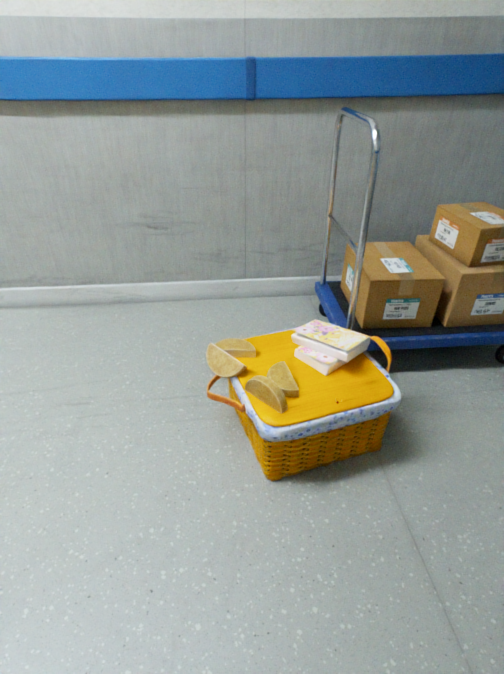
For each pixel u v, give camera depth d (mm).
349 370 1250
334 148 1523
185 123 1643
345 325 1579
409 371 1616
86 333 1836
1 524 1106
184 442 1328
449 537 1073
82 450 1304
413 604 946
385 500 1158
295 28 1503
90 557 1033
